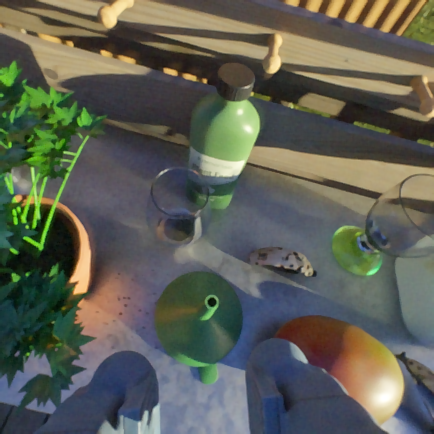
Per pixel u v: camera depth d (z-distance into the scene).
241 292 0.377
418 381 0.343
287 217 0.440
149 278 0.368
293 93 0.420
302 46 0.302
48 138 0.215
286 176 0.476
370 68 0.307
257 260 0.372
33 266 0.263
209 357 0.322
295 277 0.397
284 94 0.425
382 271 0.421
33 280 0.177
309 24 0.282
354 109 0.422
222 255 0.397
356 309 0.389
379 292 0.406
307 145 0.428
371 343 0.287
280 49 0.310
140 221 0.402
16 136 0.187
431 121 0.384
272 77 0.378
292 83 0.380
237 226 0.420
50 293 0.169
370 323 0.383
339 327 0.293
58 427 0.093
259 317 0.366
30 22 0.412
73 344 0.155
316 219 0.446
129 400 0.104
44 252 0.270
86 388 0.121
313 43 0.297
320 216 0.449
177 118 0.437
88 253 0.273
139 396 0.106
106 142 0.454
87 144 0.447
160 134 0.502
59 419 0.099
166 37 0.362
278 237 0.422
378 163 0.428
